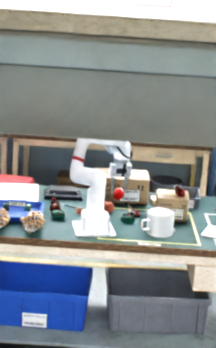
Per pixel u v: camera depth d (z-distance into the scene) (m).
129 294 3.687
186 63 0.722
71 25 0.755
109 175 3.554
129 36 0.757
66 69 0.725
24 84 0.719
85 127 0.708
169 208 3.322
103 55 0.721
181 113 0.714
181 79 0.724
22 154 5.751
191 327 3.397
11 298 3.328
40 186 3.757
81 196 3.568
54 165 5.772
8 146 5.734
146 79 0.723
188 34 0.755
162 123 0.711
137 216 3.362
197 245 3.058
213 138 0.708
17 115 0.710
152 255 3.063
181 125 0.711
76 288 3.651
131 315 3.365
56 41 0.718
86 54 0.721
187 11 5.416
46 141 5.003
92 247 3.014
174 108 0.716
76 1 5.409
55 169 5.782
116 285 3.671
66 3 5.414
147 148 4.971
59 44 0.719
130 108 0.715
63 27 0.755
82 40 0.718
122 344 3.270
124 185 3.422
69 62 0.724
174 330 3.399
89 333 3.351
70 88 0.719
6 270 3.646
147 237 3.113
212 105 0.717
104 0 5.403
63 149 5.734
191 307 3.364
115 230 3.174
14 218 3.188
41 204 3.382
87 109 0.714
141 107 0.715
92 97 0.717
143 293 3.689
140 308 3.355
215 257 3.018
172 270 3.663
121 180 3.515
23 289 3.667
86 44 0.718
